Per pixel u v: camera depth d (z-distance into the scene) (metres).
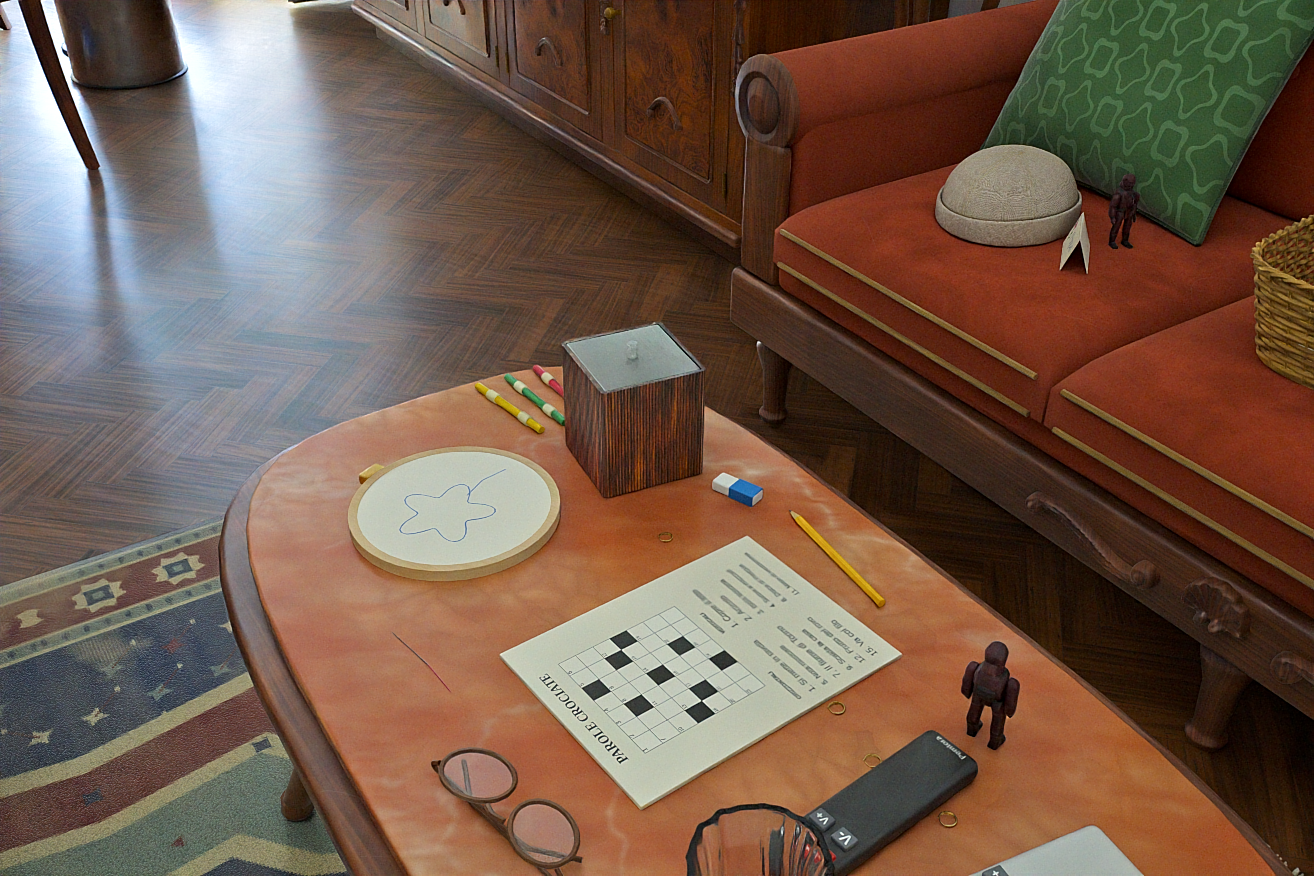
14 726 1.535
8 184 2.938
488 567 1.063
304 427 2.096
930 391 1.686
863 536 1.114
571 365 1.154
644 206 2.863
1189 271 1.626
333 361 2.278
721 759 0.894
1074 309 1.541
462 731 0.919
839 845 0.814
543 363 2.277
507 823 0.830
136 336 2.348
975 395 1.619
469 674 0.968
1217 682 1.458
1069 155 1.789
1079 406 1.449
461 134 3.244
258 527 1.119
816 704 0.940
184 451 2.035
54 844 1.392
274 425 2.101
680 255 2.657
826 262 1.765
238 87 3.531
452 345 2.330
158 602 1.722
